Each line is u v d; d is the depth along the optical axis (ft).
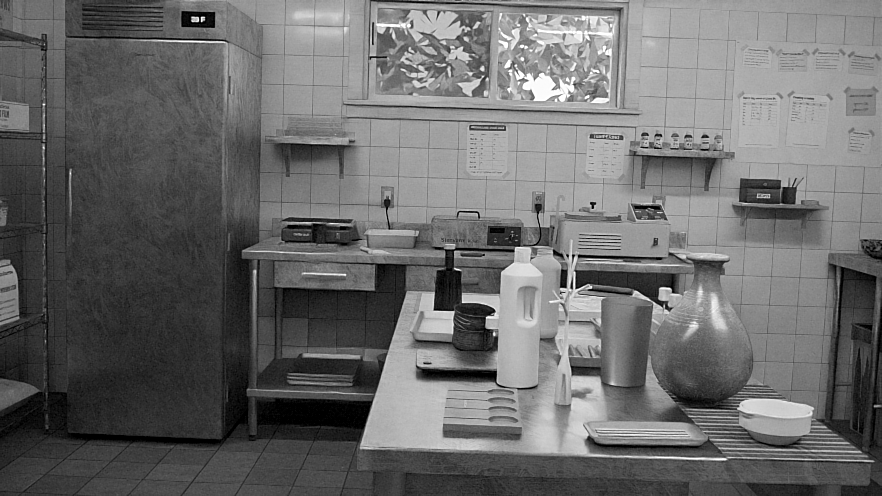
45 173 13.745
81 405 13.766
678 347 5.537
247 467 13.028
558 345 7.027
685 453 4.733
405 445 4.727
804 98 15.926
